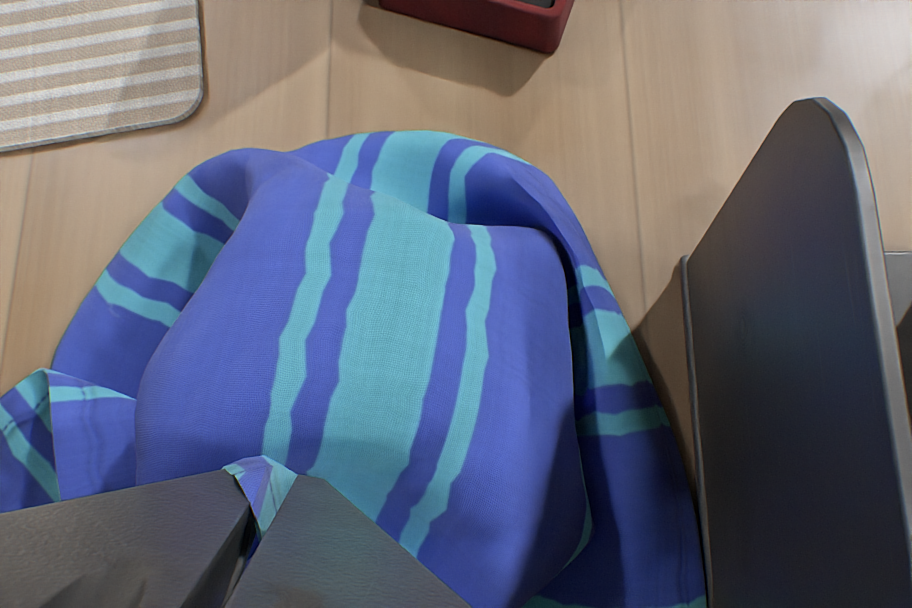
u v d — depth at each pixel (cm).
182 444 15.6
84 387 20.6
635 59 24.8
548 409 17.8
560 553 17.7
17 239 24.2
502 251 18.4
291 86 25.2
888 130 23.7
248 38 25.8
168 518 9.7
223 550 9.4
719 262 19.0
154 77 25.2
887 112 23.9
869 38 24.6
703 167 23.7
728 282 18.3
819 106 12.9
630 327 22.4
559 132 24.3
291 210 17.3
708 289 20.1
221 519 10.0
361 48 25.4
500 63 25.0
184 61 25.3
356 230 16.9
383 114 24.7
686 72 24.6
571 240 20.1
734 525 18.0
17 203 24.5
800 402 13.9
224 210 20.8
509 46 25.2
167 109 24.8
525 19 23.7
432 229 17.1
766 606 15.9
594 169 23.9
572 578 19.7
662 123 24.2
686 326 22.0
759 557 16.3
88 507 9.5
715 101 24.3
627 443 19.1
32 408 21.5
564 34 25.2
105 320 21.8
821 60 24.5
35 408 21.5
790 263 14.3
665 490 19.6
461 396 16.1
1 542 8.2
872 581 11.2
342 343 15.9
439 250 17.0
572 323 22.1
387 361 15.9
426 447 16.1
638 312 22.5
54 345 23.2
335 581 8.9
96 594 7.8
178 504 10.2
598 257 23.1
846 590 12.1
